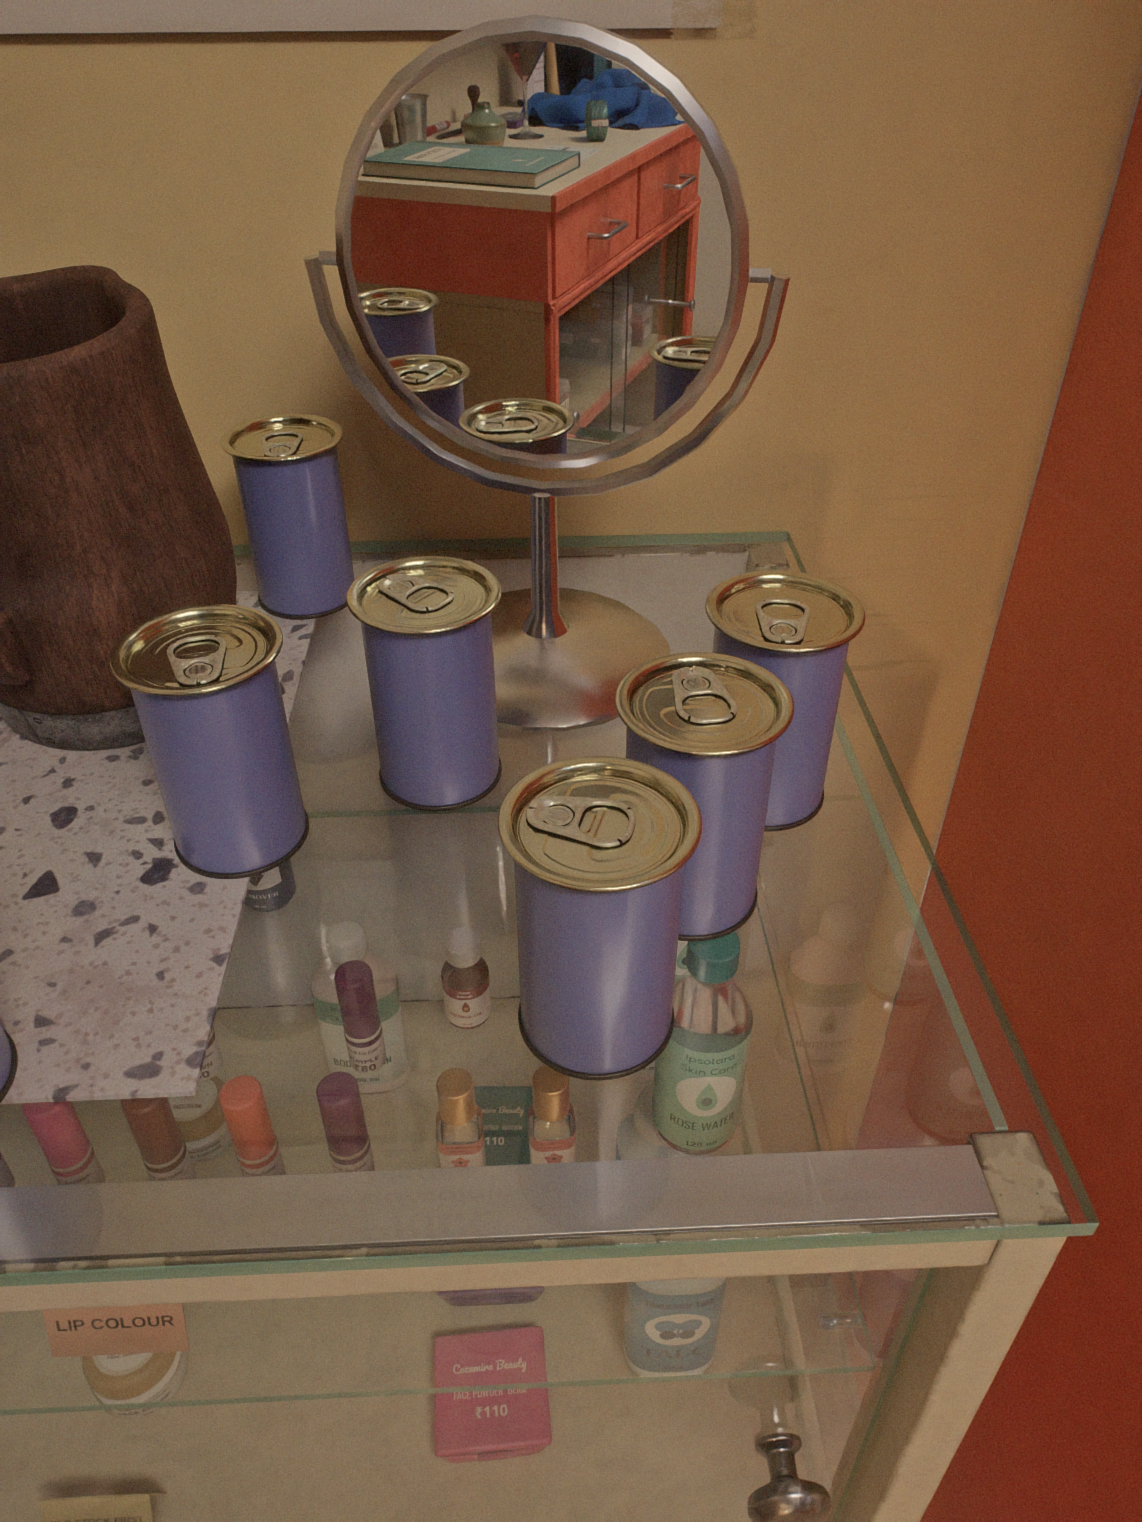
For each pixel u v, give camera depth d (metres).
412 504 0.665
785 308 0.605
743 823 0.387
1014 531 0.695
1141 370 0.554
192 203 0.560
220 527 0.502
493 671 0.461
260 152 0.548
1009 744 0.720
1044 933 0.679
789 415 0.642
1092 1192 0.630
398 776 0.472
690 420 0.642
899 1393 0.441
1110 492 0.587
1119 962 0.593
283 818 0.439
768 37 0.528
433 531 0.677
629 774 0.353
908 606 0.725
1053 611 0.655
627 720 0.372
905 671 0.756
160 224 0.566
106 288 0.470
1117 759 0.589
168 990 0.396
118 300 0.463
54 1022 0.385
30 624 0.452
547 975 0.346
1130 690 0.574
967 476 0.671
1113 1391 0.613
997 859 0.744
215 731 0.399
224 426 0.631
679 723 0.376
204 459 0.642
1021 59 0.539
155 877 0.442
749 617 0.431
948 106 0.550
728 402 0.471
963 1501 0.842
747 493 0.671
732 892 0.407
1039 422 0.652
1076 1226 0.329
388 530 0.675
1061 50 0.537
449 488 0.660
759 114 0.548
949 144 0.560
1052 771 0.662
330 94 0.534
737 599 0.442
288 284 0.586
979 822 0.772
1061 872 0.655
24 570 0.445
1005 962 0.737
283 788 0.434
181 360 0.607
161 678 0.394
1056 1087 0.670
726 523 0.682
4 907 0.429
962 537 0.696
